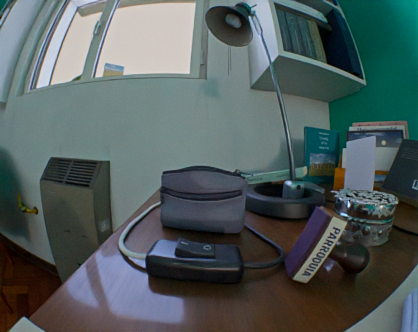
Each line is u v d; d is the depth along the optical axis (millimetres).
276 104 678
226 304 69
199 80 663
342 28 387
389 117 342
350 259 69
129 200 646
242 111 670
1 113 595
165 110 655
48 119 625
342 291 58
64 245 497
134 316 54
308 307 55
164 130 655
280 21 411
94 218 507
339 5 417
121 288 73
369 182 185
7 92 584
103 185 585
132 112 649
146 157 651
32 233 609
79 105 636
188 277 86
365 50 392
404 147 203
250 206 233
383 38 281
